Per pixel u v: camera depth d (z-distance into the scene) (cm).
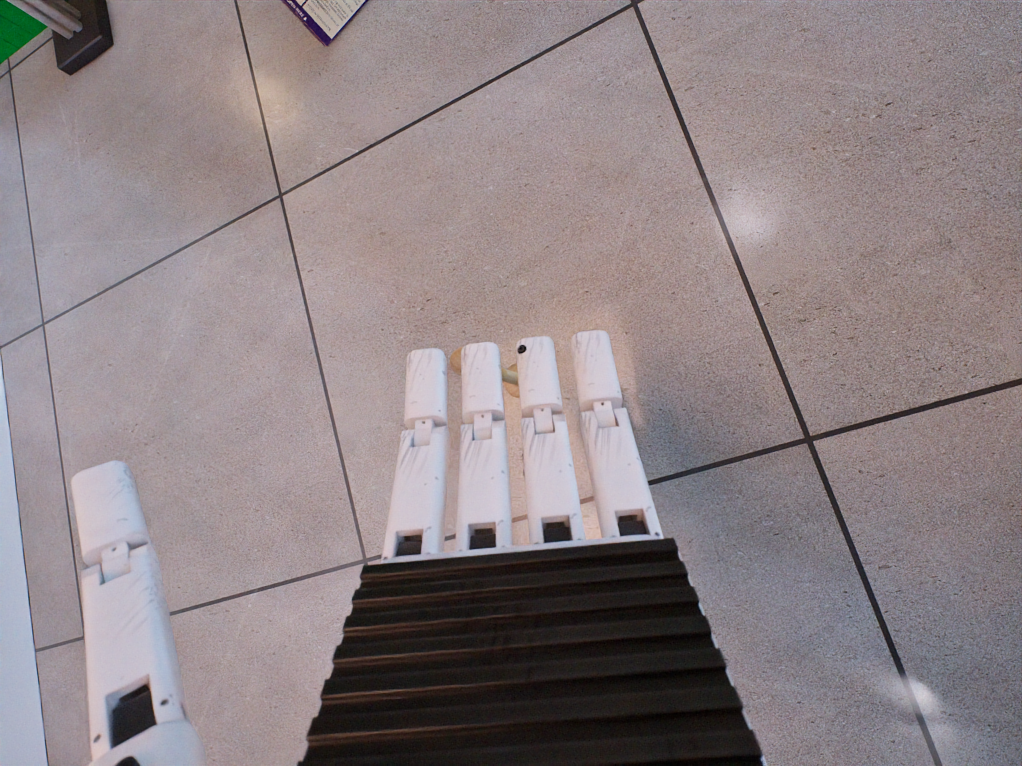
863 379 26.1
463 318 33.5
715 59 29.7
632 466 15.0
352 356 36.0
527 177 32.9
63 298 46.4
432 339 34.1
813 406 26.7
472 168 34.2
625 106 31.2
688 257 29.3
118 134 45.8
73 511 43.7
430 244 34.7
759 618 26.7
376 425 34.9
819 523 26.2
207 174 41.9
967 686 23.8
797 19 28.5
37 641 43.9
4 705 41.0
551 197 32.2
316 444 36.4
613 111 31.4
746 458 27.5
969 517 24.2
